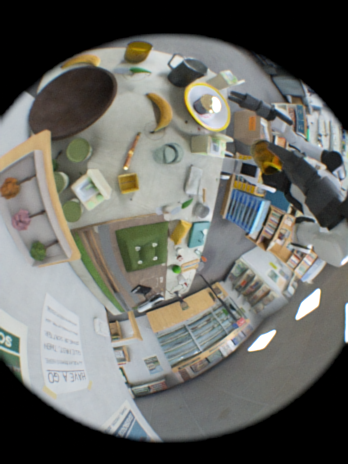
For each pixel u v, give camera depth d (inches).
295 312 45.25
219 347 75.81
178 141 12.24
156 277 25.69
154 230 17.09
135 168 12.53
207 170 16.63
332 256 2.45
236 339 81.81
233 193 57.33
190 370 59.33
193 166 15.36
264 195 80.10
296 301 57.90
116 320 102.85
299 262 62.98
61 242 6.91
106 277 19.19
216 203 65.08
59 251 7.87
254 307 109.09
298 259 60.75
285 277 103.50
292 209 60.83
